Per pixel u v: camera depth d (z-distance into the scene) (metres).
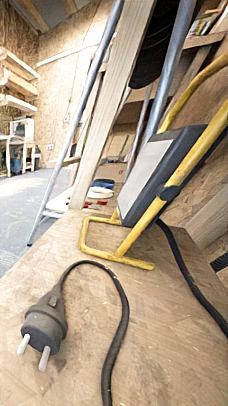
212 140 0.100
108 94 0.238
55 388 0.101
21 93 2.908
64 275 0.182
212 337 0.121
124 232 0.279
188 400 0.092
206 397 0.092
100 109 0.254
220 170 0.255
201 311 0.140
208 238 0.297
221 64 0.107
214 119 0.095
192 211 0.289
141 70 0.496
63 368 0.110
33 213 1.164
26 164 3.343
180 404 0.090
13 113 2.962
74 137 5.573
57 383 0.103
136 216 0.170
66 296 0.164
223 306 0.143
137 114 1.098
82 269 0.199
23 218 1.088
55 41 2.588
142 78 0.537
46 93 3.140
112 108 0.245
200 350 0.114
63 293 0.168
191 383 0.098
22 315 0.148
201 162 0.118
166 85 0.245
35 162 3.563
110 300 0.157
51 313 0.105
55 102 3.149
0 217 1.129
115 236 0.268
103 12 2.109
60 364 0.112
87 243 0.253
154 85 0.712
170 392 0.095
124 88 0.226
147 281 0.176
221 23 0.625
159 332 0.127
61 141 3.541
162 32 0.336
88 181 0.338
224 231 0.277
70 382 0.103
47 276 0.192
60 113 3.215
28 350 0.122
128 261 0.197
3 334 0.134
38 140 3.837
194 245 0.233
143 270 0.192
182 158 0.122
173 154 0.124
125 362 0.111
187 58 0.613
